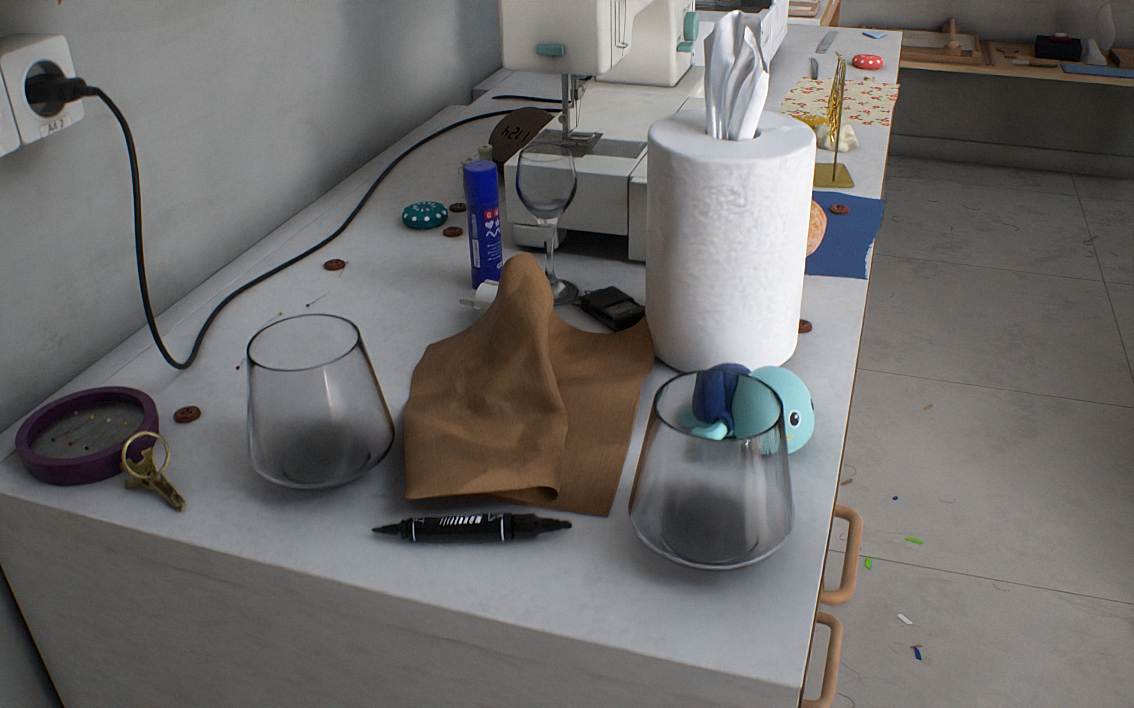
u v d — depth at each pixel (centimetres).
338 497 65.7
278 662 65.8
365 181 115.5
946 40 290.5
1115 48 290.2
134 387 78.1
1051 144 310.2
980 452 187.2
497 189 86.2
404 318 86.6
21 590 73.0
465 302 84.6
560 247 98.1
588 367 78.4
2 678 76.1
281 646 64.7
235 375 79.3
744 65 68.2
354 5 112.8
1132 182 303.5
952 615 151.7
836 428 70.6
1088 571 158.4
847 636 149.1
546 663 56.7
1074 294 240.7
